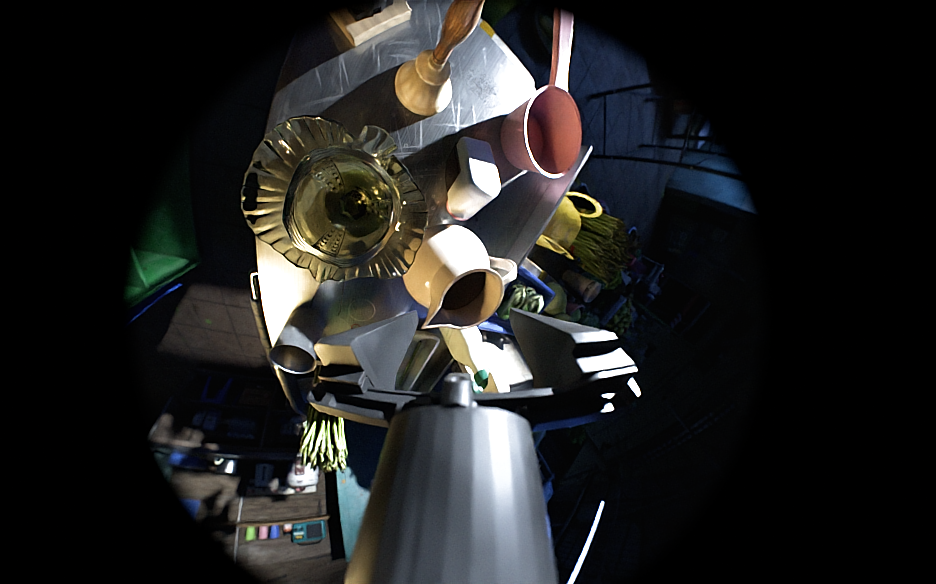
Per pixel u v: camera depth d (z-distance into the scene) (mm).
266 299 226
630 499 2125
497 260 235
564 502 3615
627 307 1506
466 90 138
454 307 286
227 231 479
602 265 658
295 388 367
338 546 625
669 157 1008
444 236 197
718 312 2349
